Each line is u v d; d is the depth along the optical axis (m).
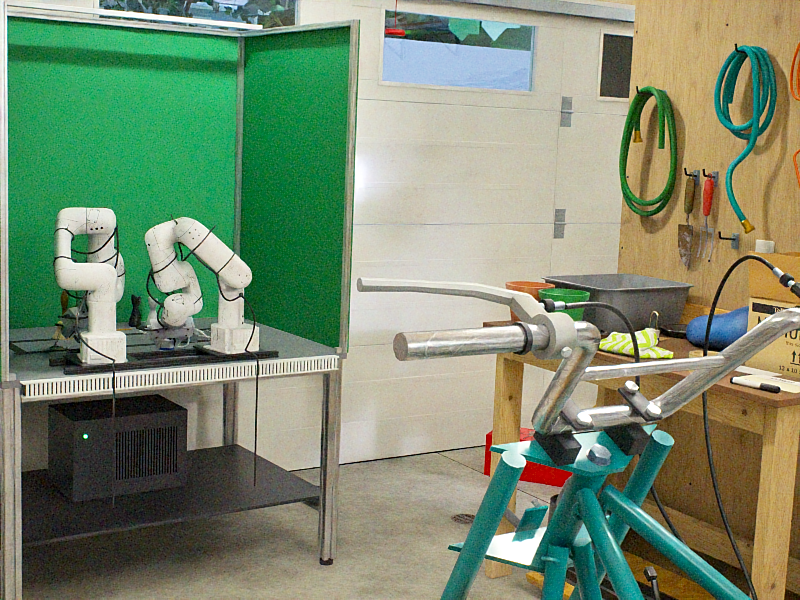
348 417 5.077
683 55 3.810
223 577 3.766
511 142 5.341
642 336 3.249
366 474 4.977
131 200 4.180
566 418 1.099
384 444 5.199
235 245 4.420
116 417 3.771
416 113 5.045
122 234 4.178
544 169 5.467
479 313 5.381
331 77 3.827
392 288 0.934
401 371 5.193
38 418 4.344
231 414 4.469
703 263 3.771
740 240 3.637
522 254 5.467
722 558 3.648
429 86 5.055
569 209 5.582
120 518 3.593
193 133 4.280
